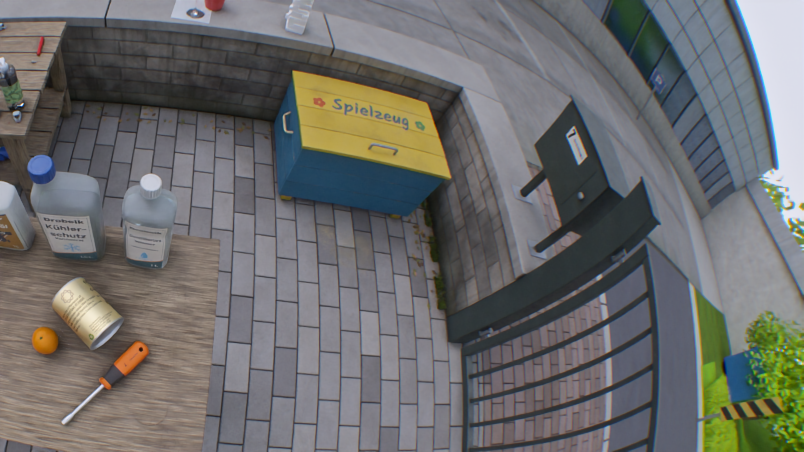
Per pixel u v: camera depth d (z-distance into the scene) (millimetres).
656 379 265
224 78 1839
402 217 1783
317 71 1667
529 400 1352
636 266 459
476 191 1400
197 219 1823
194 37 1652
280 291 1673
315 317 1620
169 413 714
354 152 1441
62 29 1579
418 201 1601
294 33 1538
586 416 1216
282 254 1738
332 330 1592
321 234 1766
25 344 776
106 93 2069
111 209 1863
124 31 1684
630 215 480
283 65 1687
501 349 1479
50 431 710
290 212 1817
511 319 1167
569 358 1386
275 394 1508
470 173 1443
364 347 1554
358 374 1512
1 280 830
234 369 1559
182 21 1577
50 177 609
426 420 1404
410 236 1741
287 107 1727
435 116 1677
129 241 728
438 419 1397
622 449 358
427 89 1549
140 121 2063
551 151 892
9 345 776
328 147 1452
